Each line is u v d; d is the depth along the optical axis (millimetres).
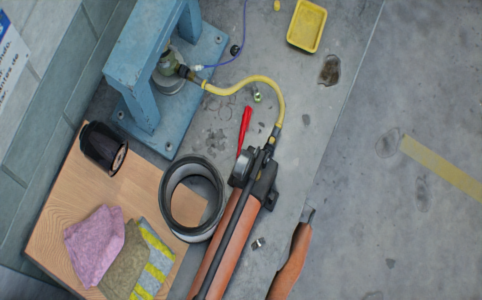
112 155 1667
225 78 1840
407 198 2626
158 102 1799
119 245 1646
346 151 2676
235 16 1884
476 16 2818
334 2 1892
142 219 1737
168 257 1686
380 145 2680
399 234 2592
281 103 1771
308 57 1852
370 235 2593
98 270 1648
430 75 2751
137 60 1426
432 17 2816
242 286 1704
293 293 2544
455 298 2525
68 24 1503
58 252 1728
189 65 1824
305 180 1769
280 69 1844
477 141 2679
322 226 2605
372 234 2594
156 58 1485
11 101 1370
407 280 2547
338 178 2650
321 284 2550
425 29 2802
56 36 1466
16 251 1704
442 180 2641
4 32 1224
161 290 1703
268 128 1804
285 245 1728
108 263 1647
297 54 1854
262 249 1727
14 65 1318
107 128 1706
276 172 1701
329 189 2640
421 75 2751
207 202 1757
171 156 1763
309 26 1870
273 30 1873
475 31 2800
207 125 1808
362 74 2754
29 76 1410
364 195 2632
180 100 1800
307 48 1835
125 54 1430
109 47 1817
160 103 1798
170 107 1795
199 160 1647
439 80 2745
